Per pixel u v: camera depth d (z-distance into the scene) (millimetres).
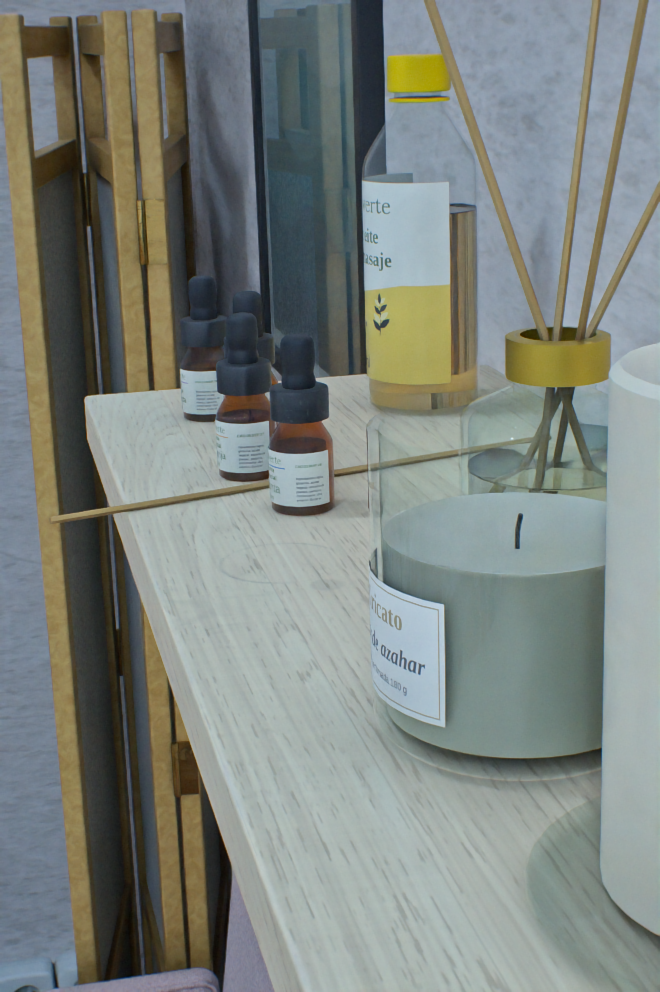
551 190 759
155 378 1548
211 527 606
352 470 671
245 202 1595
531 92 773
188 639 495
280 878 354
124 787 1998
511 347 509
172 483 667
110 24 1452
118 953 1900
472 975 316
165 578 551
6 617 2031
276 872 357
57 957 2171
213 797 432
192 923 1714
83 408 1817
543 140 763
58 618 1602
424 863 359
